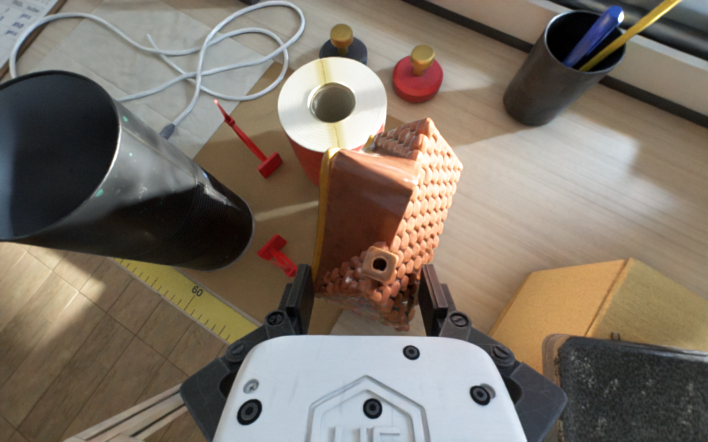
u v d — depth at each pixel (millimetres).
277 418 93
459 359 110
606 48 285
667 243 321
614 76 357
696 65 307
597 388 159
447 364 108
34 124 191
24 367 1181
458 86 383
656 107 363
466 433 88
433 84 360
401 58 398
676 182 338
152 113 392
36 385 1162
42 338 1207
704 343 180
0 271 1288
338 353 113
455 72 389
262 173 343
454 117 372
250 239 339
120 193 162
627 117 361
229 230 287
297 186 358
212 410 117
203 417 115
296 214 349
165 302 1221
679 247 319
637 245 322
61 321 1221
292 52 409
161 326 1198
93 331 1205
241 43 417
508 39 388
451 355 111
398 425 91
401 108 379
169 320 1202
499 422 91
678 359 162
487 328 308
